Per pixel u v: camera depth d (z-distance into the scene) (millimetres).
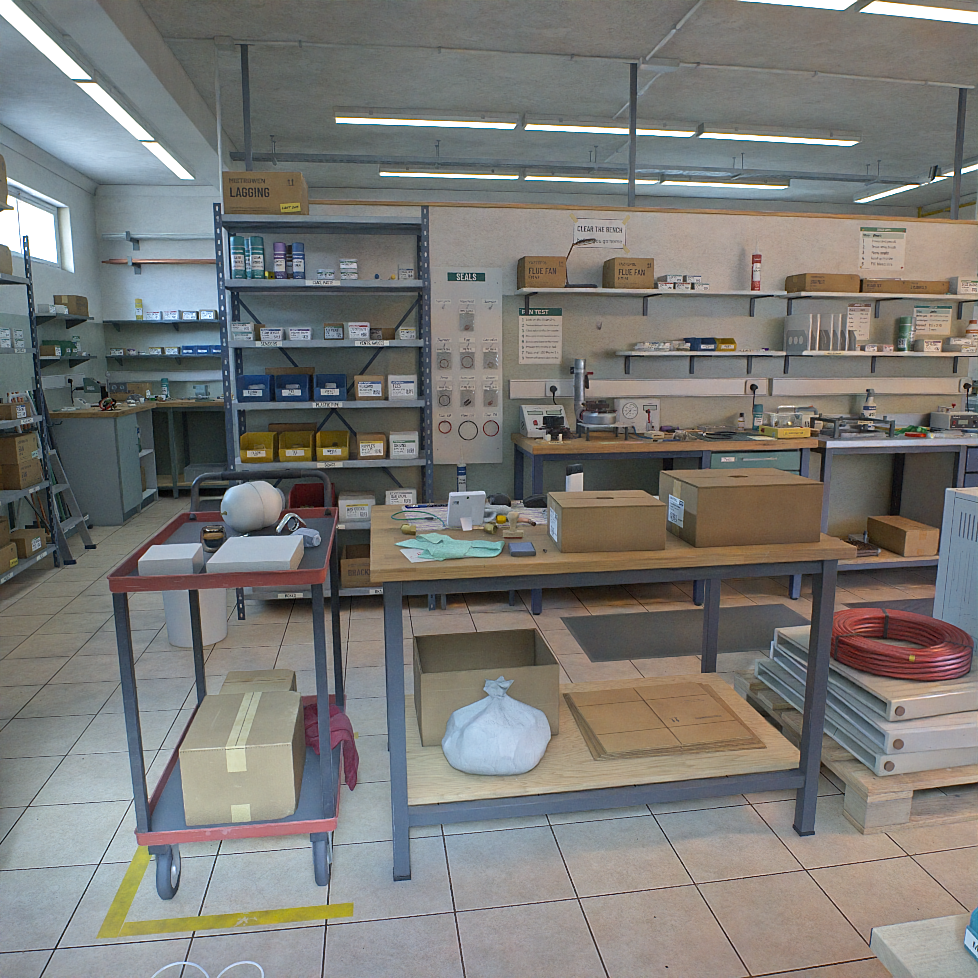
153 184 6935
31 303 4446
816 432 4041
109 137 5388
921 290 4307
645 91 4548
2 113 4771
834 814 2155
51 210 6243
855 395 4503
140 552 1858
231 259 3547
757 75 4260
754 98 4657
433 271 3989
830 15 3464
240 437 3698
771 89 4489
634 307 4214
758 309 4322
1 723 2700
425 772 2031
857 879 1880
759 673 2740
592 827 2113
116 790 2288
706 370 4338
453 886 1878
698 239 4202
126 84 3627
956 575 2720
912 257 4409
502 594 4177
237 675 2280
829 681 2406
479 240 4028
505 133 5444
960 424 4376
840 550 1890
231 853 2002
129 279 7127
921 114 4912
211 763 1786
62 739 2592
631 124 4104
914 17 3460
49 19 3435
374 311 4010
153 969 1607
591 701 2394
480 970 1613
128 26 3116
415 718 2334
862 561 4067
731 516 1895
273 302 3927
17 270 5392
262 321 3935
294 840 2058
